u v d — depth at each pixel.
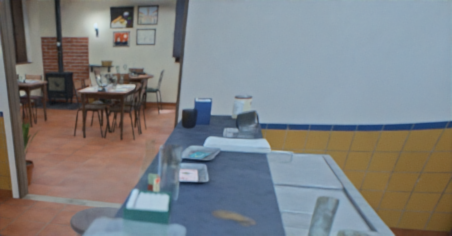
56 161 5.528
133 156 5.743
